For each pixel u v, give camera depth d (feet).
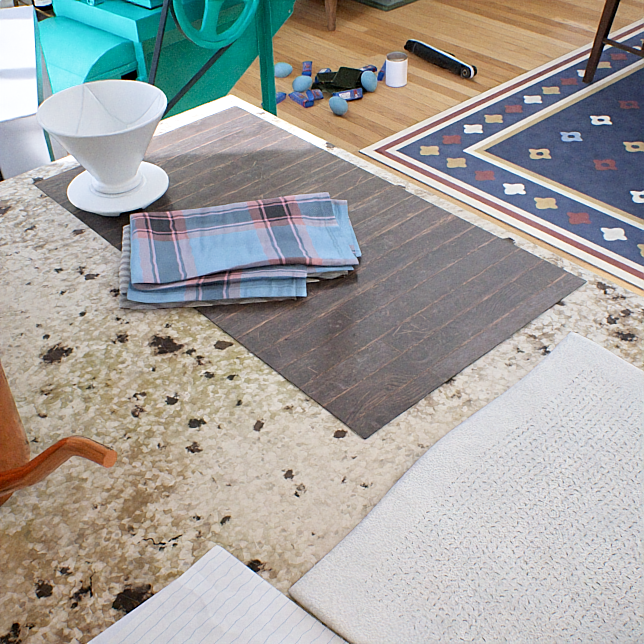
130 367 2.072
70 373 2.060
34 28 3.727
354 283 2.307
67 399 1.990
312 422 1.912
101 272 2.386
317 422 1.911
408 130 9.553
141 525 1.701
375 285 2.298
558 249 7.675
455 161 8.969
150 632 1.513
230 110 3.169
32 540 1.680
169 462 1.830
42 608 1.561
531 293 2.253
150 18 6.448
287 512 1.717
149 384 2.023
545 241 7.759
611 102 9.980
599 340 2.105
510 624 1.498
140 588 1.589
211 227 2.441
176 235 2.413
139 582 1.599
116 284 2.340
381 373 2.025
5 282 2.361
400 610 1.523
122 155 2.459
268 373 2.042
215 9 6.637
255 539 1.668
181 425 1.915
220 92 7.427
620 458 1.789
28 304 2.280
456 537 1.645
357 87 10.424
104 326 2.198
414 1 12.880
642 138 9.263
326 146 2.938
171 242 2.385
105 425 1.921
